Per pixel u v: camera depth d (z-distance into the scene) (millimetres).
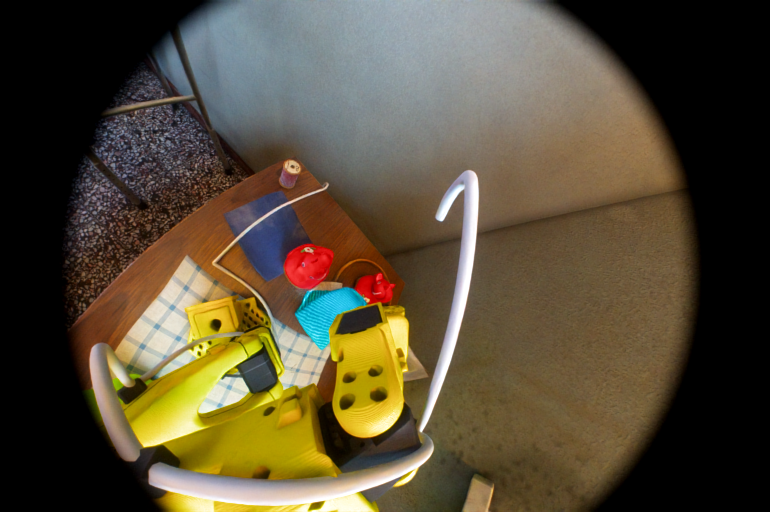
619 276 139
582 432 84
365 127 354
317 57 224
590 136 148
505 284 303
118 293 71
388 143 372
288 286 227
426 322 382
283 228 228
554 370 151
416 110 279
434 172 389
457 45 149
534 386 157
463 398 213
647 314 89
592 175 189
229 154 612
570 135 169
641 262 116
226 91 327
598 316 142
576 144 173
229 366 73
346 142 410
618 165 143
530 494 75
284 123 406
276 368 119
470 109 233
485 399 190
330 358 260
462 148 307
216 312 110
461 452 154
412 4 113
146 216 352
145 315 89
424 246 639
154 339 92
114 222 255
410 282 537
